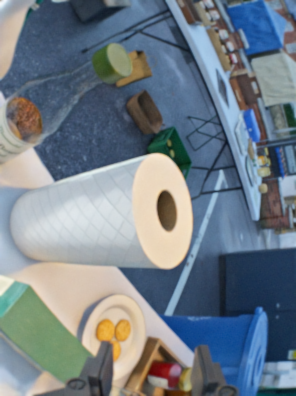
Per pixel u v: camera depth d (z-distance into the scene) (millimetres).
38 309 230
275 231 8672
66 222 254
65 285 402
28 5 158
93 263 273
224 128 1509
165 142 1964
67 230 254
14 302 208
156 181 242
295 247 2797
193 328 1335
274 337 2585
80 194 249
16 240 327
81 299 425
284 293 2624
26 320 214
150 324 586
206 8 1497
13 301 208
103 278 481
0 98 322
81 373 110
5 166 332
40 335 223
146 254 217
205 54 1334
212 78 1346
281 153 4329
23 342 204
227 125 1488
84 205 240
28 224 298
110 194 224
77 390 89
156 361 547
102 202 227
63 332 250
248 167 1770
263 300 2755
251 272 2893
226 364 1034
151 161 239
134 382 467
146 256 219
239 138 1557
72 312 403
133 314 519
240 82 1776
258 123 4582
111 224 221
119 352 467
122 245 223
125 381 475
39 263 366
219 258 3174
